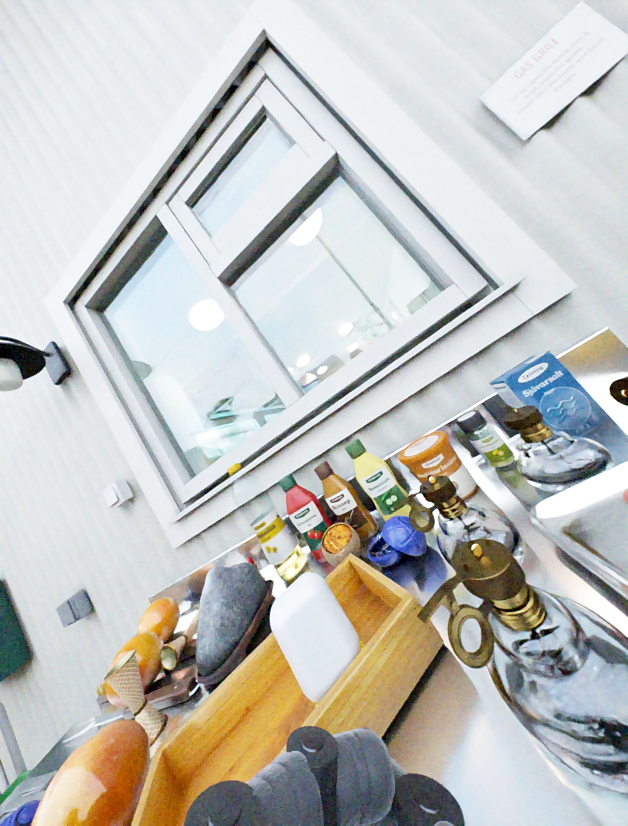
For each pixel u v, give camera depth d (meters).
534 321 0.492
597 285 0.471
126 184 0.798
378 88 0.551
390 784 0.091
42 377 1.008
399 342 0.585
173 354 2.227
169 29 0.766
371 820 0.086
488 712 0.171
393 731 0.194
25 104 1.012
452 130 0.531
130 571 0.898
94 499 0.946
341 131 0.612
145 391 0.912
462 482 0.402
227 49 0.667
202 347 2.405
